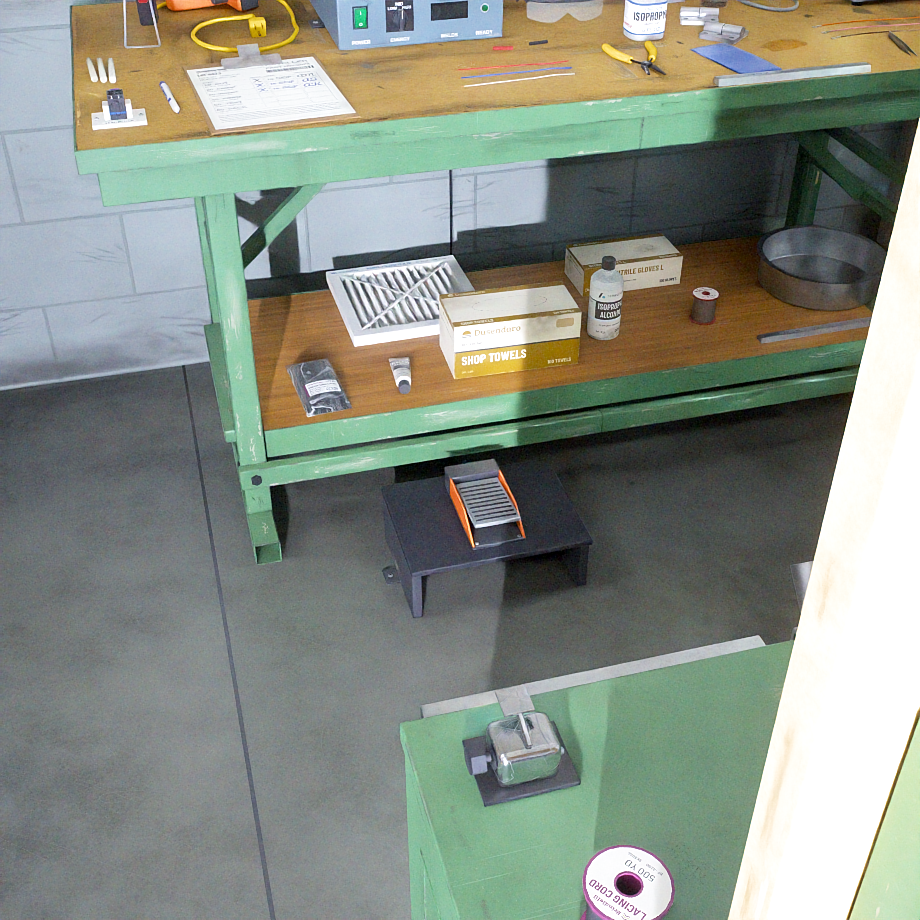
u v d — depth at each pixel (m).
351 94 1.894
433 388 2.332
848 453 0.224
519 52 2.066
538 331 2.339
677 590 2.216
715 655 1.021
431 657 2.076
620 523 2.373
